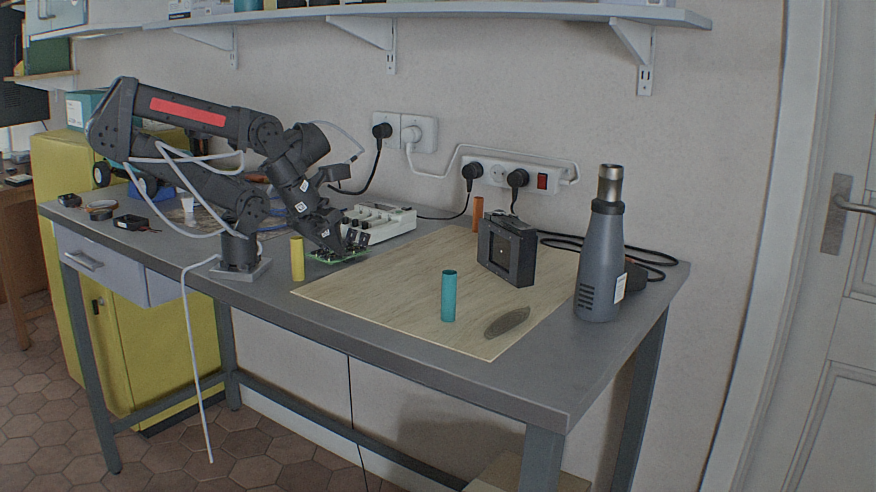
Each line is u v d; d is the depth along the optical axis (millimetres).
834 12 919
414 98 1412
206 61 1825
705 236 1107
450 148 1390
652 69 1075
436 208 1455
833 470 1137
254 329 2012
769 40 947
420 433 1679
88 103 1721
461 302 926
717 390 1160
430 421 1644
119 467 1713
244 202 970
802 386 1145
